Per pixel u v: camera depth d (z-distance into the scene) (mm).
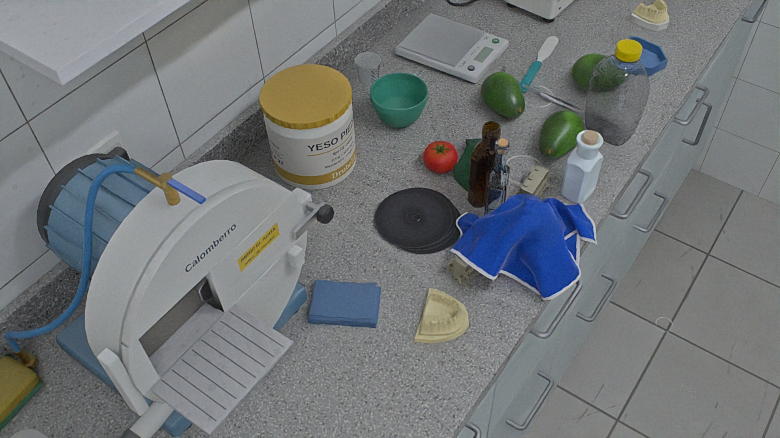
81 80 970
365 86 1421
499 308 1087
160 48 1061
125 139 1081
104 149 1044
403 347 1048
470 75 1404
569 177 1187
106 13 730
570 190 1204
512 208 1102
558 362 1703
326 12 1356
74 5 741
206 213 777
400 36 1523
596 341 2074
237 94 1248
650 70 1409
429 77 1434
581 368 2020
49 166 987
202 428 796
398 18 1538
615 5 1577
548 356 1527
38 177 980
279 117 1141
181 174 818
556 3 1499
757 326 2091
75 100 976
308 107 1154
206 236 794
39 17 729
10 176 942
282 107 1156
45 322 1077
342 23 1414
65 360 1047
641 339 2074
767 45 2061
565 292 1351
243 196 819
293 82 1195
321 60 1373
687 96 1402
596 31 1519
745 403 1939
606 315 2128
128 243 768
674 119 1484
